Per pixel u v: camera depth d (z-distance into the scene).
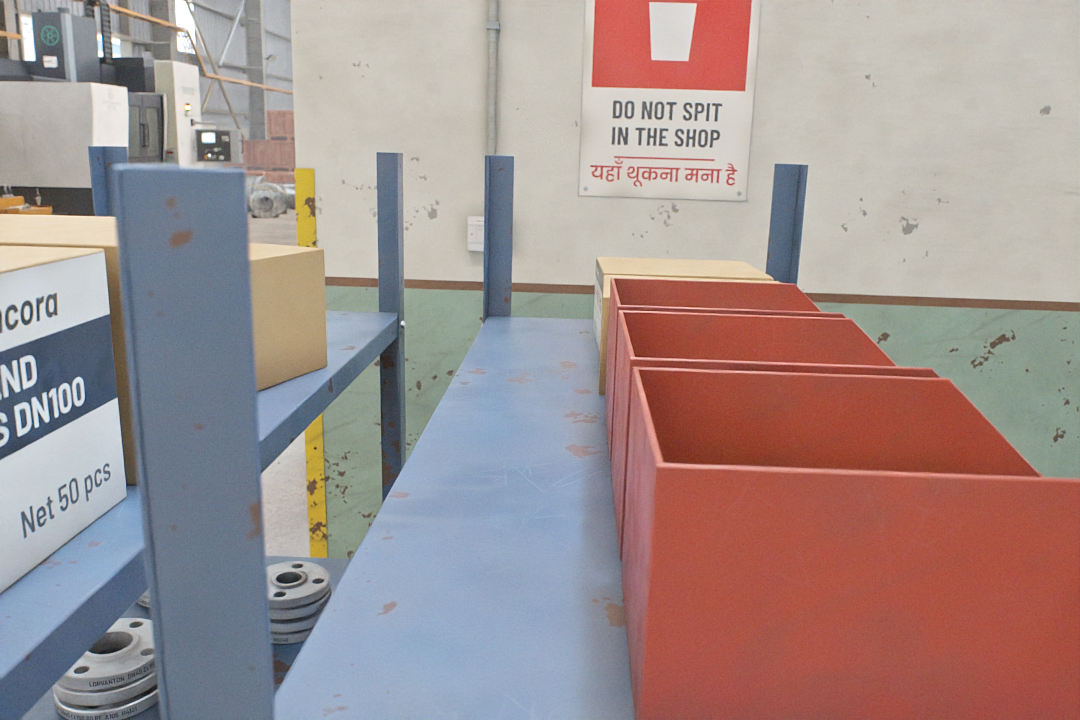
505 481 0.630
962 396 0.456
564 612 0.452
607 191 2.149
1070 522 0.316
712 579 0.327
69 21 12.762
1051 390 2.223
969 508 0.316
